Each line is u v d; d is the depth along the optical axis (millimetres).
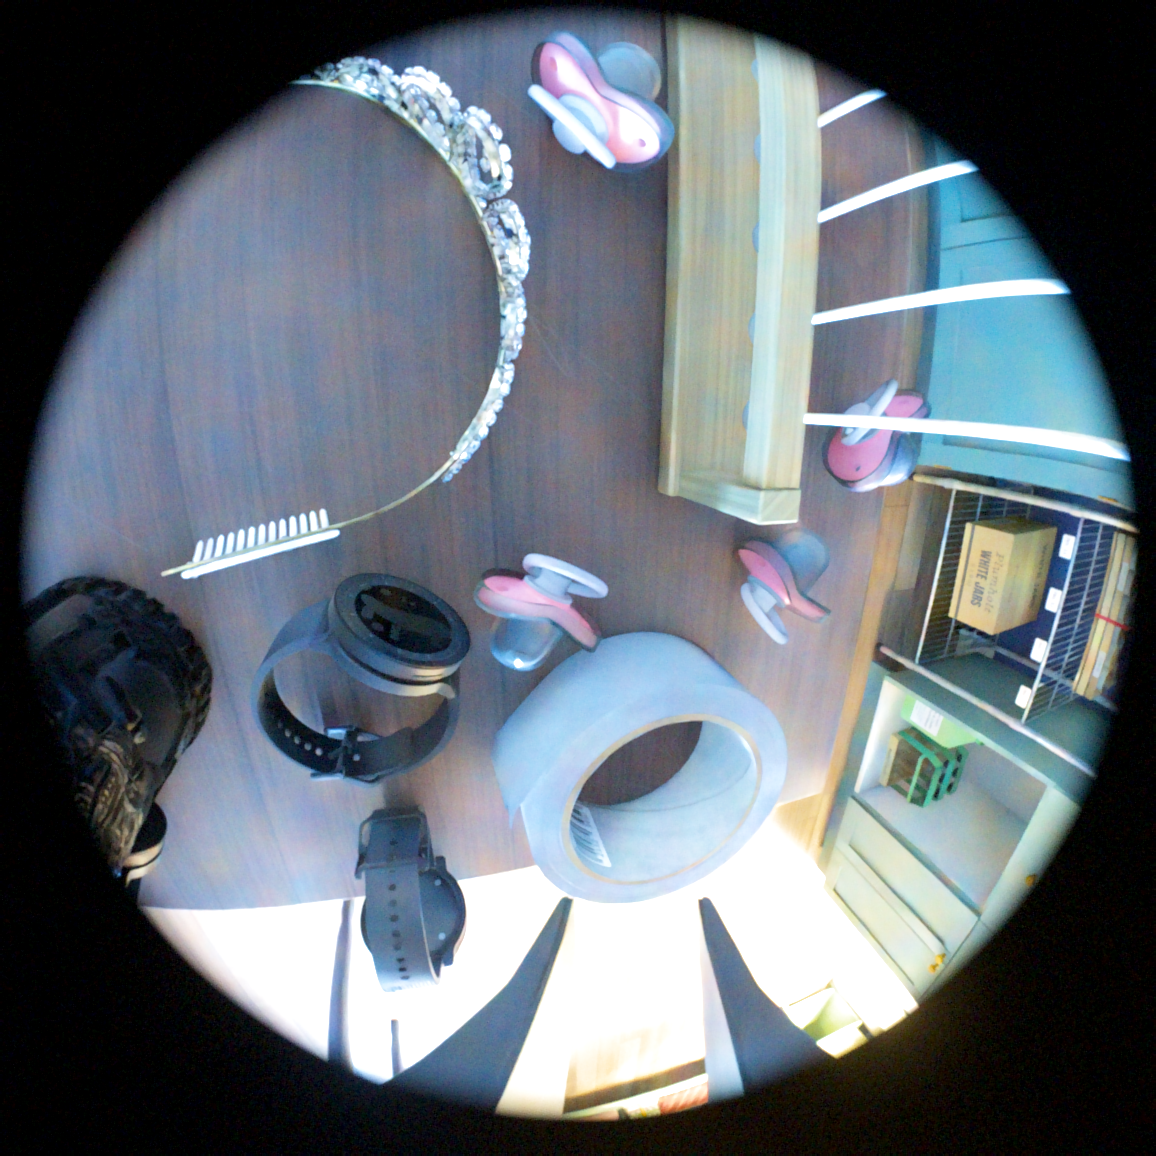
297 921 1288
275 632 169
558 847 176
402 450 164
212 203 125
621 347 174
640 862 203
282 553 162
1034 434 89
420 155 138
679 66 139
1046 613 1395
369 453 161
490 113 139
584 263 162
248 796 184
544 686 200
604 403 178
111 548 145
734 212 158
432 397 162
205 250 129
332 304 145
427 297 152
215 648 165
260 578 163
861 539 231
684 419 175
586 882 186
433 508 172
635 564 201
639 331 174
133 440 139
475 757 207
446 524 175
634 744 229
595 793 231
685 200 153
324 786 192
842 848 1680
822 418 149
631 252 165
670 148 154
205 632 162
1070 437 81
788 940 2038
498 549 183
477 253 152
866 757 1592
